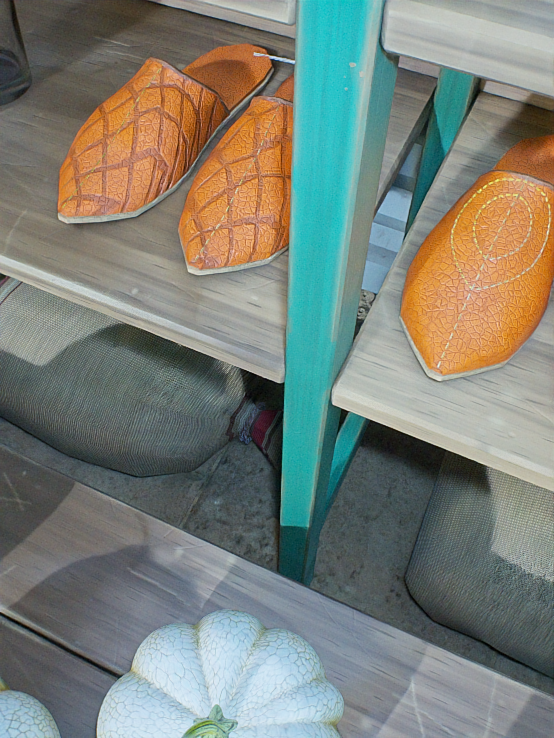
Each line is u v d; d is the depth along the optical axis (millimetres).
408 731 547
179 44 619
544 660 720
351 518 907
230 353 445
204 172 485
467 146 548
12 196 513
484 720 552
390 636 587
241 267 467
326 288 350
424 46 231
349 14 231
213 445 878
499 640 722
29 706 482
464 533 736
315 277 347
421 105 575
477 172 531
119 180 488
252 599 603
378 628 591
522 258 431
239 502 918
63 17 643
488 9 222
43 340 835
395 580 863
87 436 825
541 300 435
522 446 405
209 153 540
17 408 844
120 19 641
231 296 464
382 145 309
